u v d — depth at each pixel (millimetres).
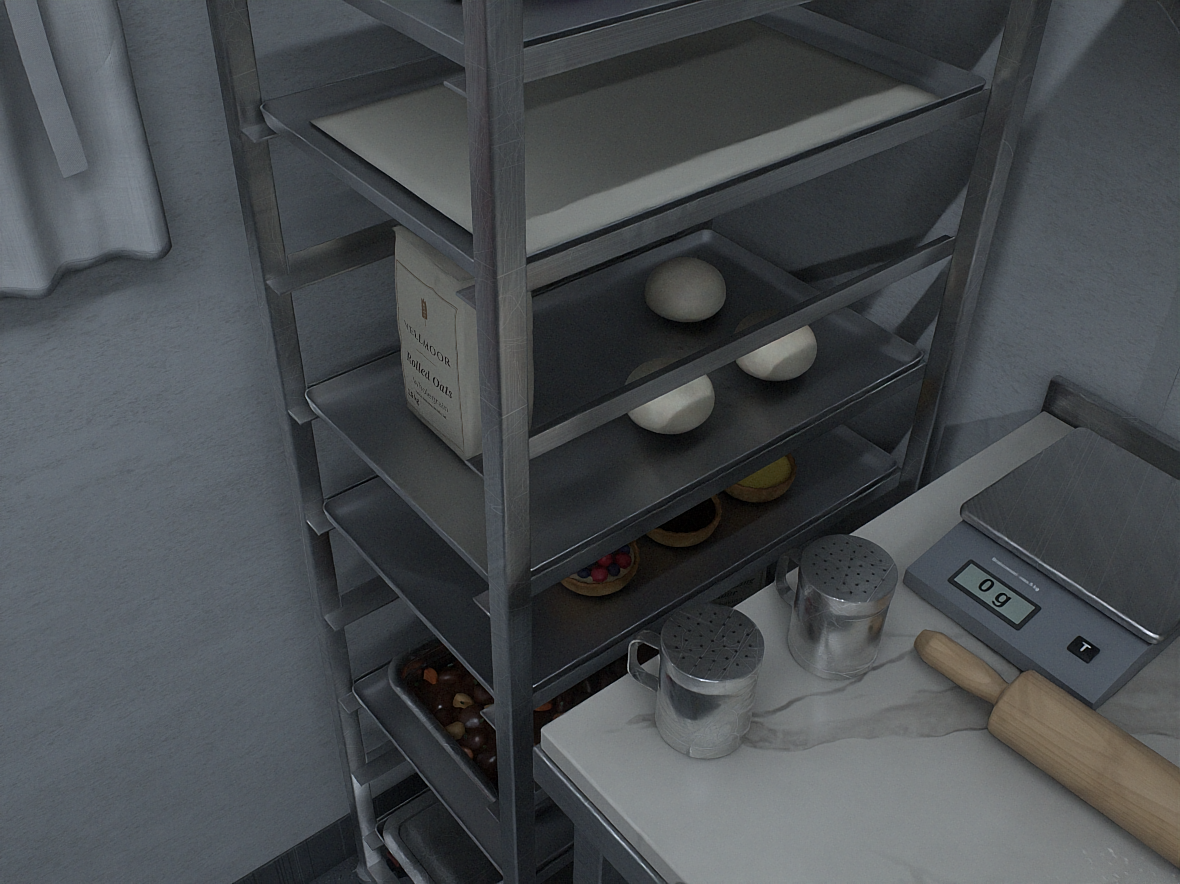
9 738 1294
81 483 1191
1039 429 1173
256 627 1452
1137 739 885
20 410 1109
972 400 1292
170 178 1089
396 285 1067
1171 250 1045
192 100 1064
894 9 1176
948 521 1067
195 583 1354
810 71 1081
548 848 1273
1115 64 1019
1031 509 1007
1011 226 1167
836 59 1105
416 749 1369
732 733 853
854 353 1244
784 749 873
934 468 1376
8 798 1335
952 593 967
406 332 1086
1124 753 808
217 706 1477
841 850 809
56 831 1409
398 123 978
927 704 908
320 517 1249
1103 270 1106
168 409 1214
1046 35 1059
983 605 954
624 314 1292
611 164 926
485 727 1356
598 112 1000
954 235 1226
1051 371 1196
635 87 1043
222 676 1457
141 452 1219
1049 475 1042
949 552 994
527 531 886
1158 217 1043
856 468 1324
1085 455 1064
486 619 1141
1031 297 1181
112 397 1165
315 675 1566
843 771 859
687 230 1425
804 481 1305
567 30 713
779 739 880
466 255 786
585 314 1291
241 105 964
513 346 777
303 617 1496
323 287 1261
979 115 1147
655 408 1098
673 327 1275
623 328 1271
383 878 1638
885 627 968
